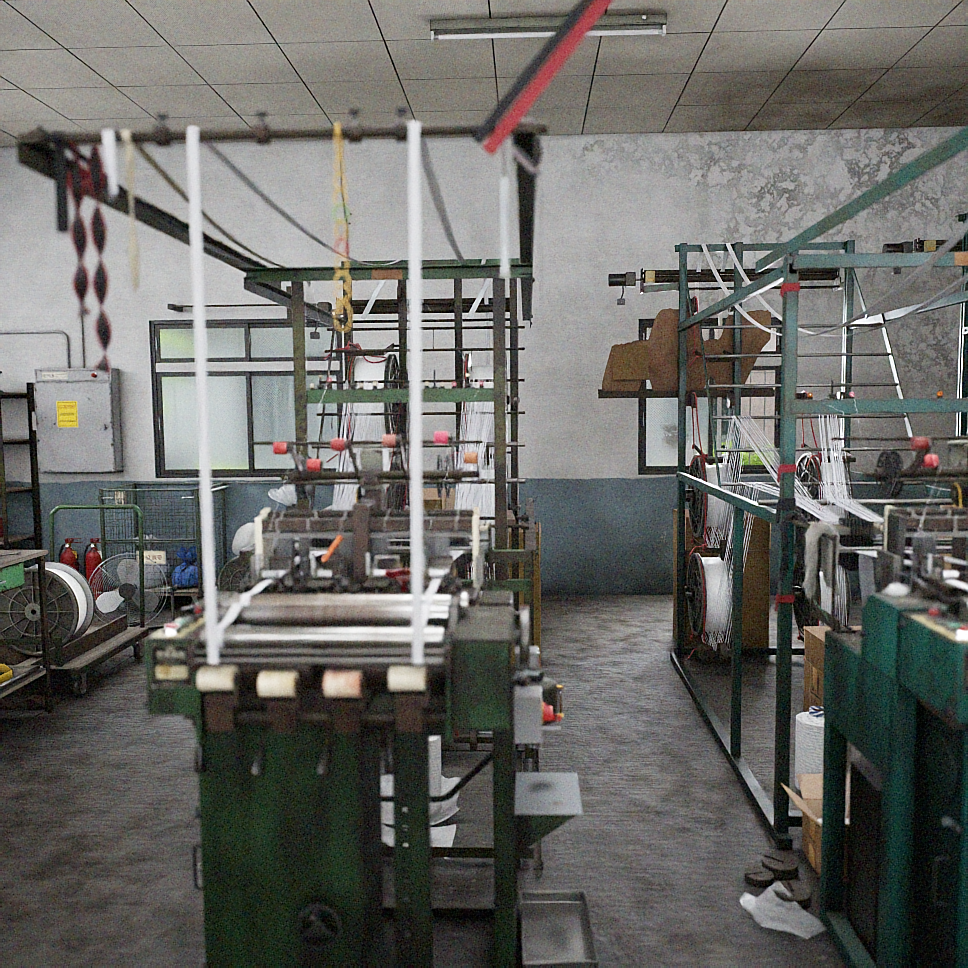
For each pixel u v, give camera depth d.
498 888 2.187
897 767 2.021
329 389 2.952
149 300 6.941
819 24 4.811
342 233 6.843
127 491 7.074
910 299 6.725
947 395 6.774
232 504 7.051
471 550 2.676
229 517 7.061
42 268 6.952
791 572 2.911
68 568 4.790
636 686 4.699
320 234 6.850
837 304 6.749
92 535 7.115
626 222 6.757
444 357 6.893
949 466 2.441
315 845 1.923
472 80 5.586
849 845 2.460
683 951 2.406
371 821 2.033
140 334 6.966
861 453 6.834
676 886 2.733
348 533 2.291
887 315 4.364
